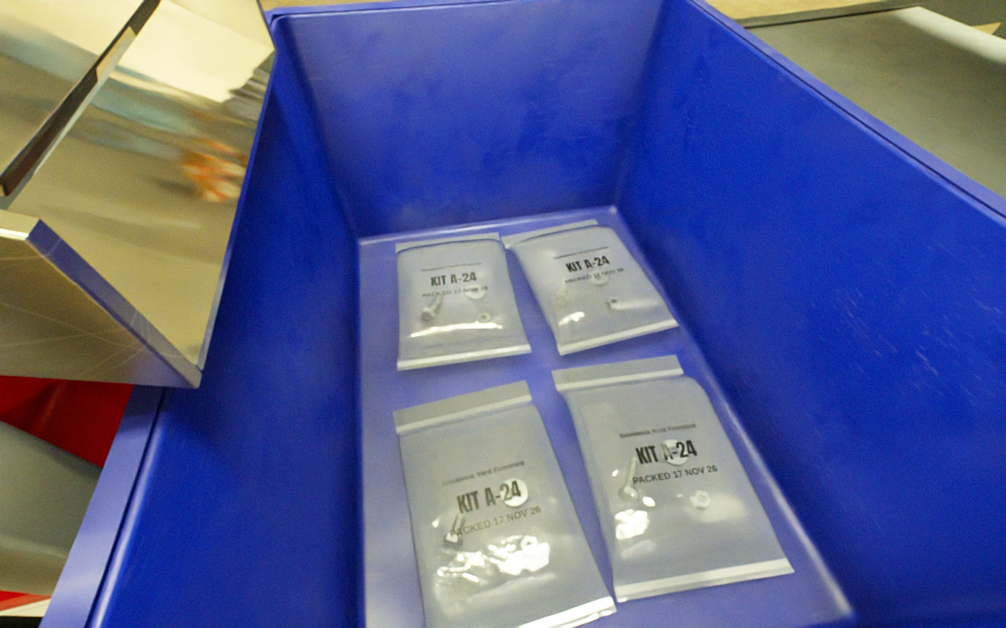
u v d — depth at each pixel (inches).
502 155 16.18
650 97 15.05
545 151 16.40
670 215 15.02
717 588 10.46
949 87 19.28
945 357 7.51
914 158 7.62
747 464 12.28
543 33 13.29
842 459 9.79
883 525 9.14
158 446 4.49
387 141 14.90
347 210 16.59
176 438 4.73
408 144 15.13
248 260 7.29
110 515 4.06
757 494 11.79
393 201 16.76
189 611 4.54
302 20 11.89
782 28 23.67
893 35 22.74
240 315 6.68
